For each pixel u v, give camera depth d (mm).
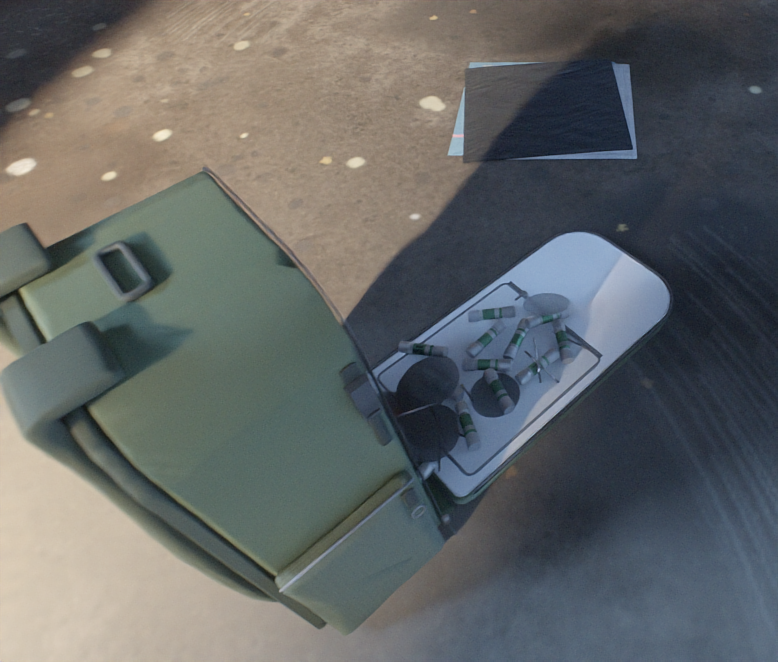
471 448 627
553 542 593
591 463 643
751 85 1071
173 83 1108
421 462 634
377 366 707
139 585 576
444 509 614
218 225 374
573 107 1034
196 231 371
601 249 813
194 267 353
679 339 739
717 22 1209
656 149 965
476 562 583
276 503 396
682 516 606
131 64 1152
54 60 1166
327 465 413
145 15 1270
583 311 749
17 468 651
